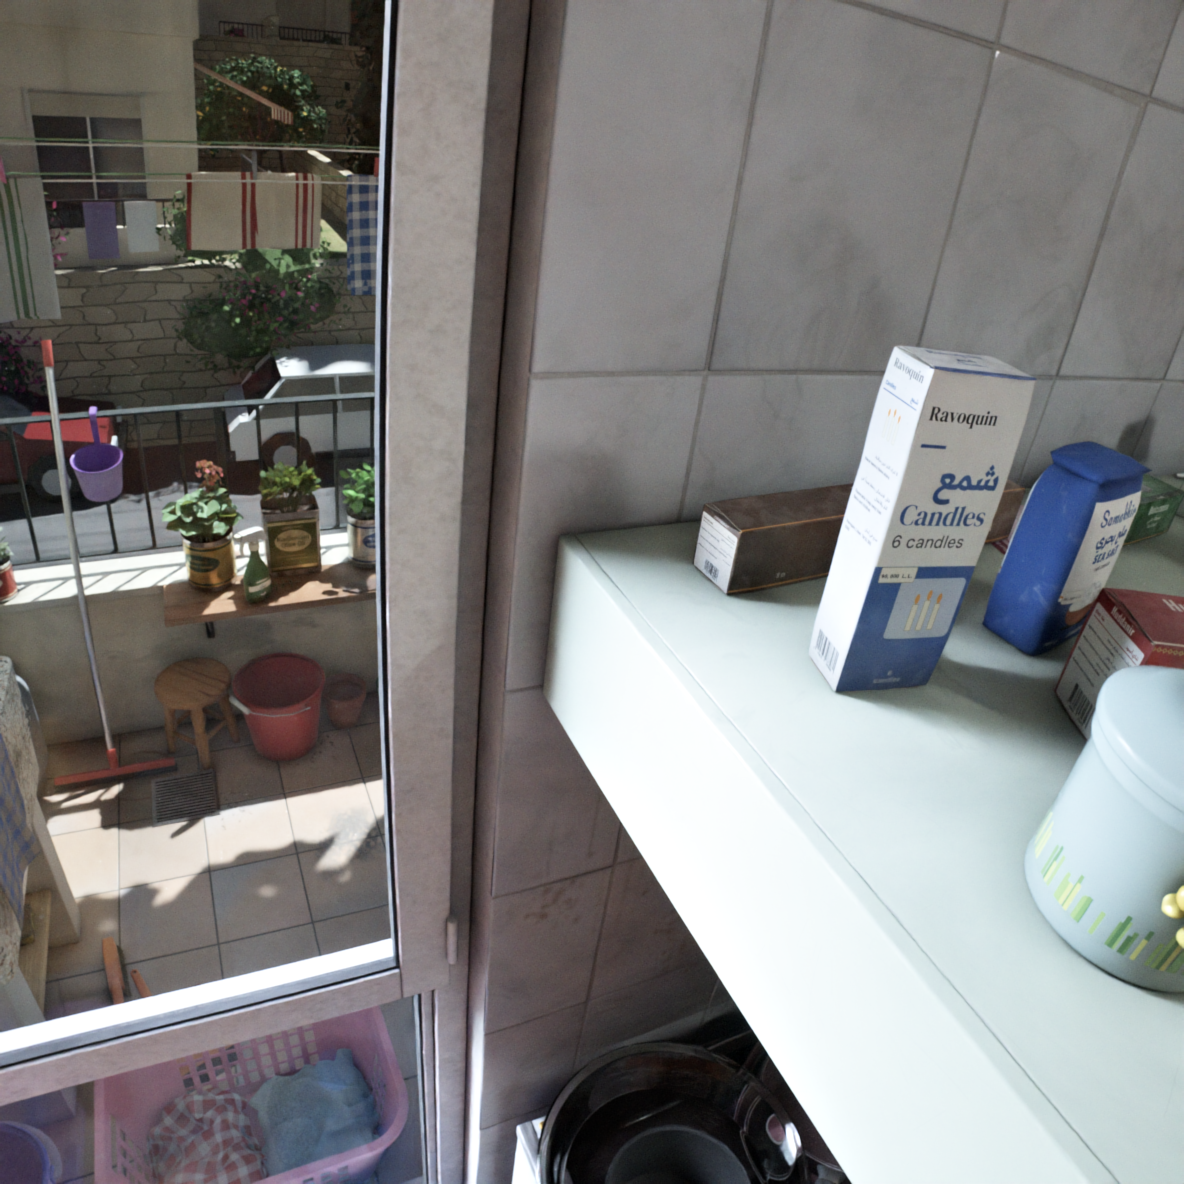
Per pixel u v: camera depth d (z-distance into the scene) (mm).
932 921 340
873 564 430
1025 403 399
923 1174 320
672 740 479
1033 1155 267
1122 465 490
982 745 448
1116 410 825
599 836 800
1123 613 439
